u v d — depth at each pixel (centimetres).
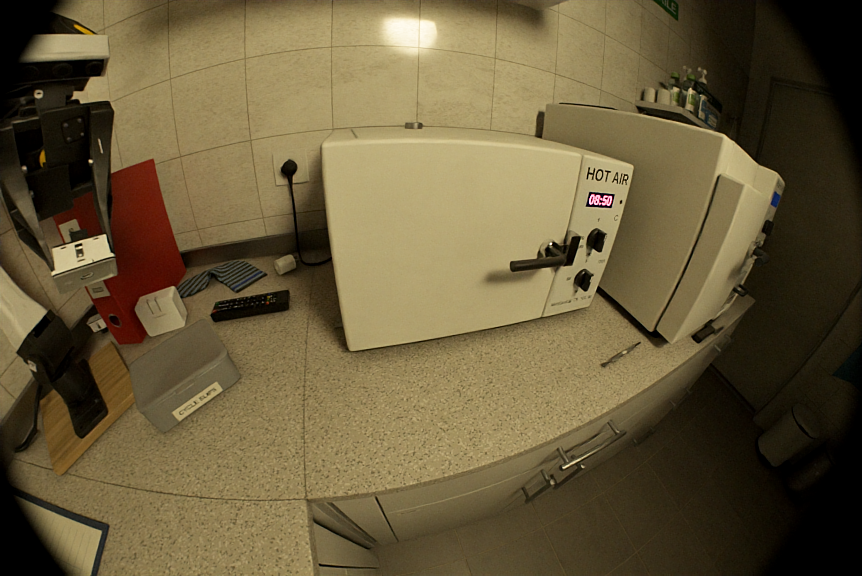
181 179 50.8
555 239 37.8
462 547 73.5
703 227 29.7
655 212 38.8
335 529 39.5
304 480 24.5
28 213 6.8
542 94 62.9
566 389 35.8
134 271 37.5
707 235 29.1
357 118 57.2
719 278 31.8
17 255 17.2
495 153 28.8
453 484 33.2
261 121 51.0
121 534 11.8
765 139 75.4
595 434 43.7
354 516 34.4
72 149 9.6
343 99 53.8
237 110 47.6
